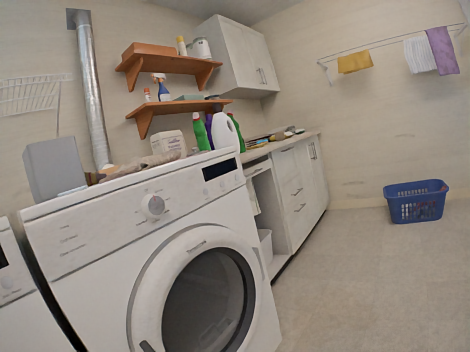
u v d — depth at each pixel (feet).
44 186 1.701
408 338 2.327
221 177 2.487
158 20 5.318
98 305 1.357
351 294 3.782
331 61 6.829
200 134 3.841
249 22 7.720
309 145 6.825
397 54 5.506
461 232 3.903
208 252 2.120
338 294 3.919
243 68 6.316
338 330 3.075
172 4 5.503
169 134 4.404
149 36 5.074
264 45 7.652
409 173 6.273
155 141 4.290
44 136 3.220
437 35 3.831
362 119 6.798
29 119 3.017
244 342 2.255
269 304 2.980
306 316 3.643
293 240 5.391
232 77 5.945
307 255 5.712
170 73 5.522
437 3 4.103
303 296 4.213
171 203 1.956
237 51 6.200
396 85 5.832
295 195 5.376
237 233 2.617
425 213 5.188
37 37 3.025
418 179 6.124
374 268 4.245
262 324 2.807
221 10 6.485
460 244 3.572
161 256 1.733
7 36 2.564
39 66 3.116
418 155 5.965
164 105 4.375
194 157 2.233
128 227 1.624
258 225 5.650
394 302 3.132
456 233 3.975
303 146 6.630
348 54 6.427
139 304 1.507
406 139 6.092
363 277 4.116
